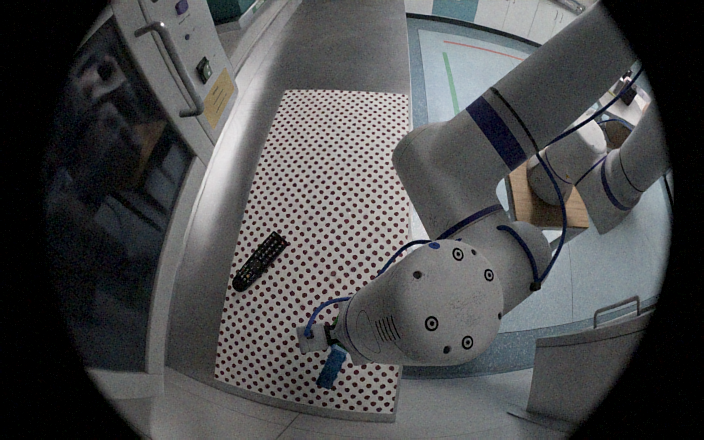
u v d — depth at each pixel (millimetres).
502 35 2798
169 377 474
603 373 239
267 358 592
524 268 253
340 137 877
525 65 245
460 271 192
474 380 1058
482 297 186
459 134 294
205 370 566
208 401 428
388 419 516
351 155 844
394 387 555
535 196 770
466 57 2494
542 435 261
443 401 714
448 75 2337
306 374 575
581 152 553
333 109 934
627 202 405
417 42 2603
